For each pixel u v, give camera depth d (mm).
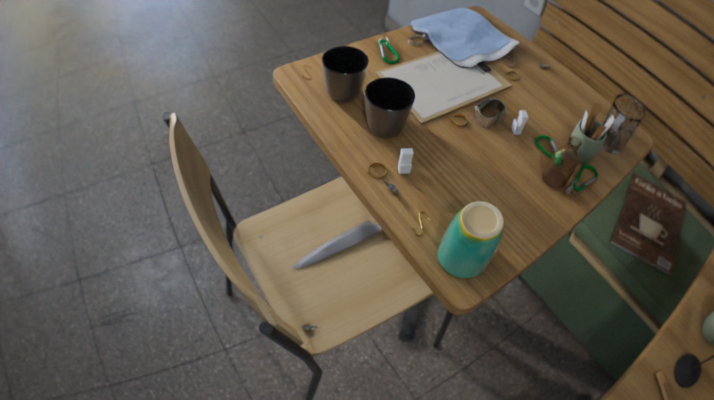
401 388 1015
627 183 1047
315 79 893
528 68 954
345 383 1026
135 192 1492
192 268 1284
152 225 1392
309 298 814
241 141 1731
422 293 829
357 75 790
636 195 1005
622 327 861
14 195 1386
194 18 2410
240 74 2049
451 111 835
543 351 1076
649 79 1057
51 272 1172
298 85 877
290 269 864
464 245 528
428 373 1050
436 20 1073
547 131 801
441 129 799
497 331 1148
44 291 1109
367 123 782
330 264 879
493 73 927
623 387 403
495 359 1073
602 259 903
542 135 783
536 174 719
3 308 1009
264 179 1593
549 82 918
